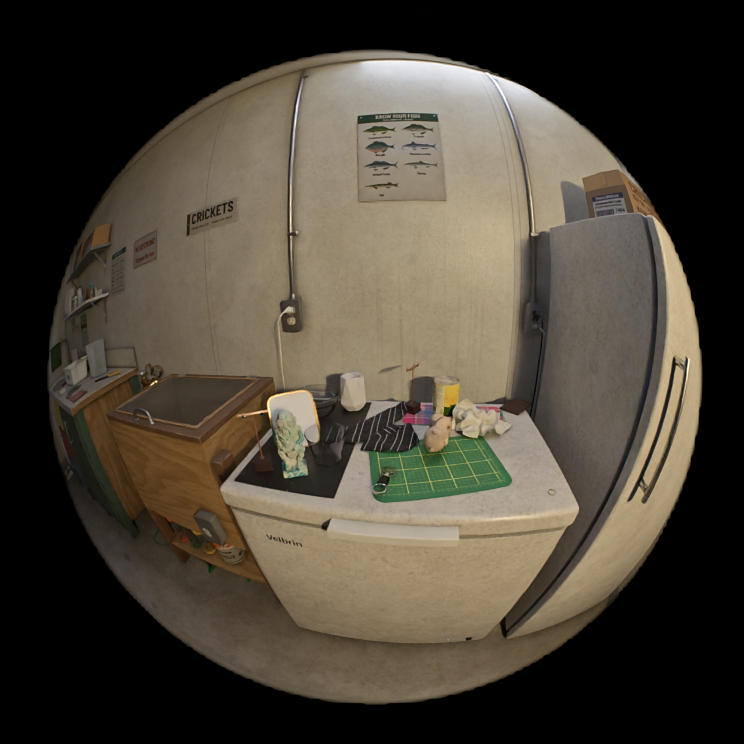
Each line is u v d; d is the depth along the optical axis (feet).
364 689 1.732
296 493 1.883
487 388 3.551
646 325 1.177
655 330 1.111
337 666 2.208
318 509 1.763
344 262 3.303
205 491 2.464
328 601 2.262
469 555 1.743
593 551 1.508
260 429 3.285
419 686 1.737
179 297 3.770
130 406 2.856
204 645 1.863
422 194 2.882
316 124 2.675
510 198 2.724
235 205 3.182
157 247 3.534
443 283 3.219
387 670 2.148
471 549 1.718
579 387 2.205
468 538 1.691
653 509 1.310
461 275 3.154
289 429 1.912
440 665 2.139
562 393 2.568
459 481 1.945
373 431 2.614
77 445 2.951
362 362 3.686
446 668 2.055
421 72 2.076
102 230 3.142
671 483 1.201
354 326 3.548
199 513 2.532
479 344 3.387
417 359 3.568
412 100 2.383
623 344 1.491
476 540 1.681
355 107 2.522
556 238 2.434
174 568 3.342
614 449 1.537
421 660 2.290
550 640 1.863
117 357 4.377
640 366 1.279
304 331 3.663
